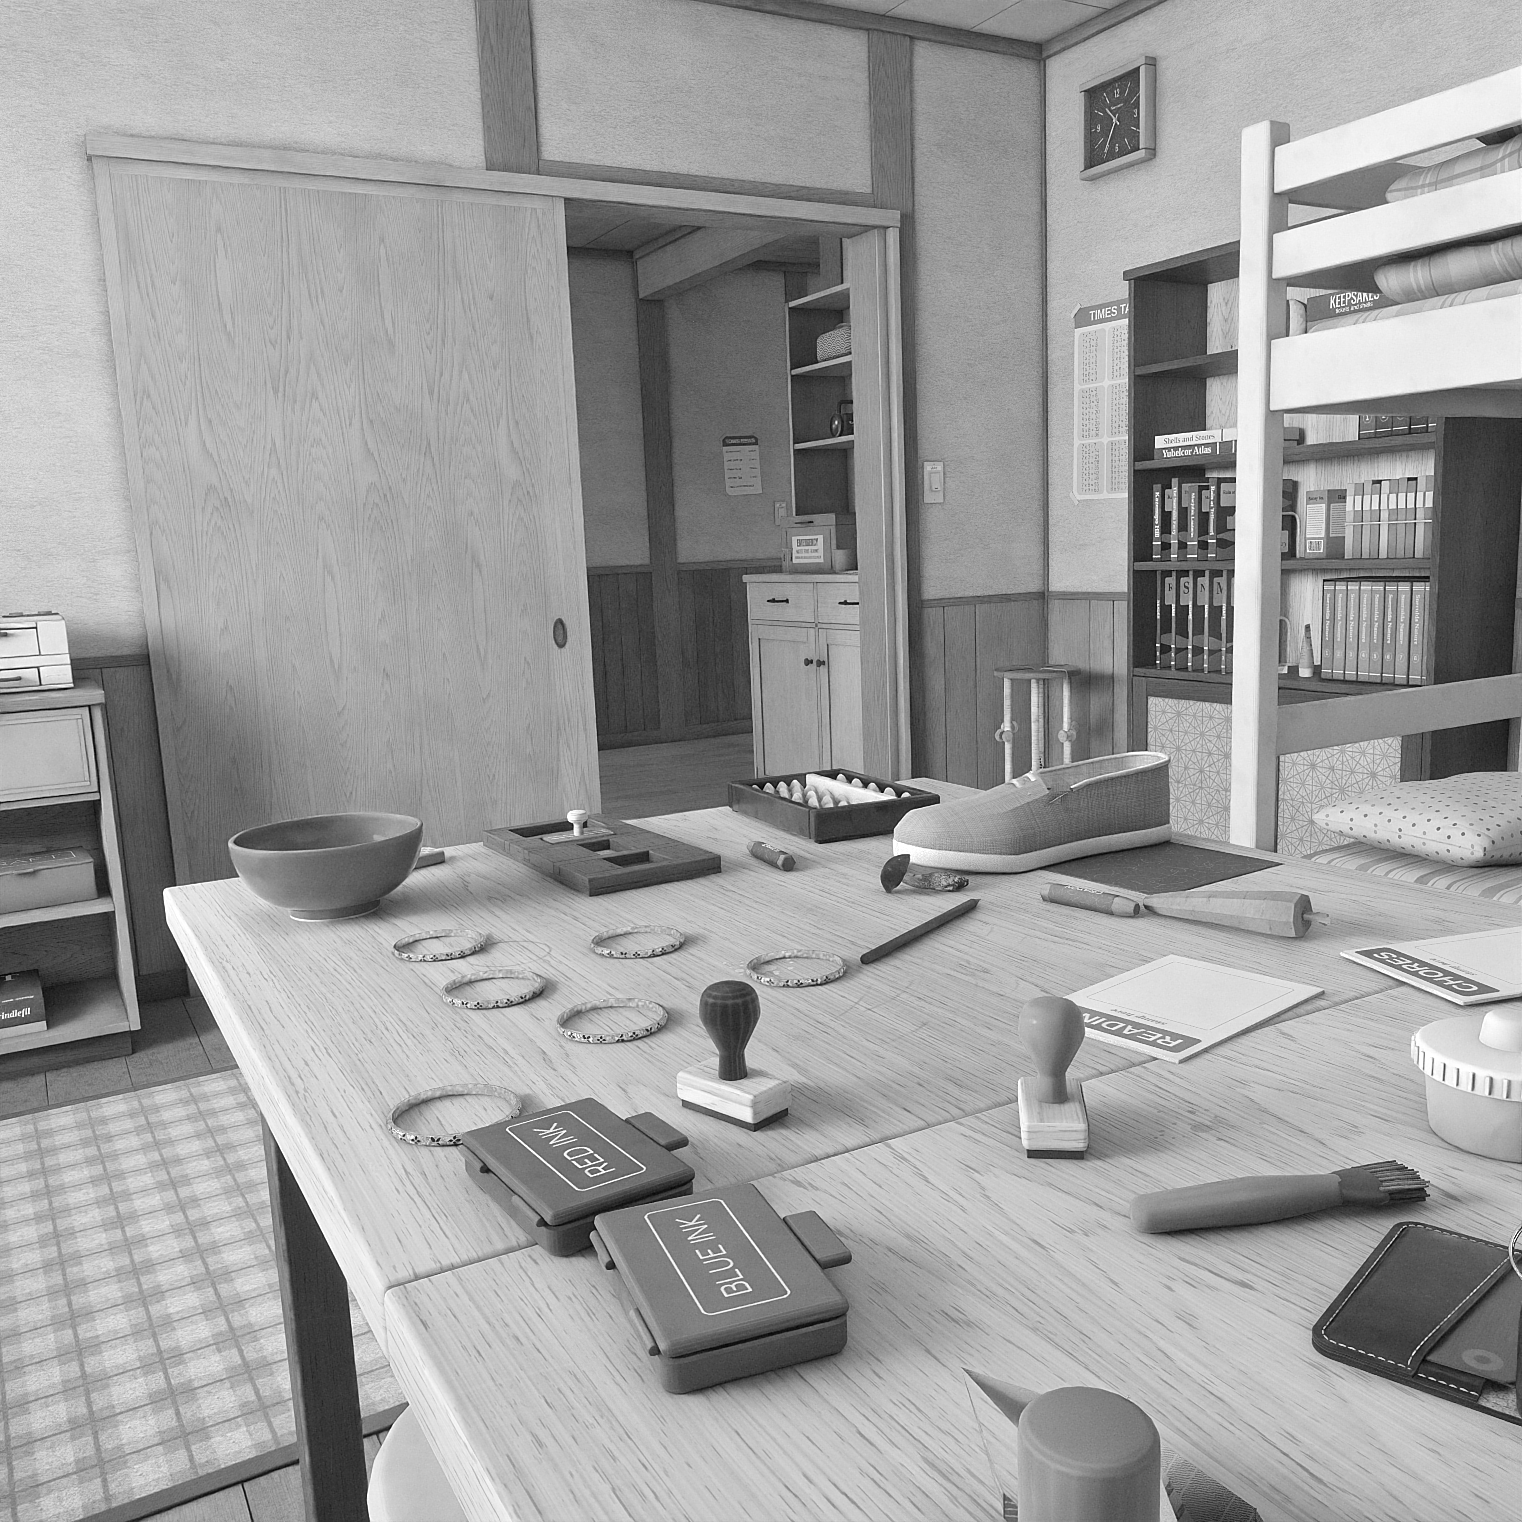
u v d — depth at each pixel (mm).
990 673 4401
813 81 3824
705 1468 411
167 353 3077
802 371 5128
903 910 1022
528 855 1210
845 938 956
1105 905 985
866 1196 578
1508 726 3139
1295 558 3440
